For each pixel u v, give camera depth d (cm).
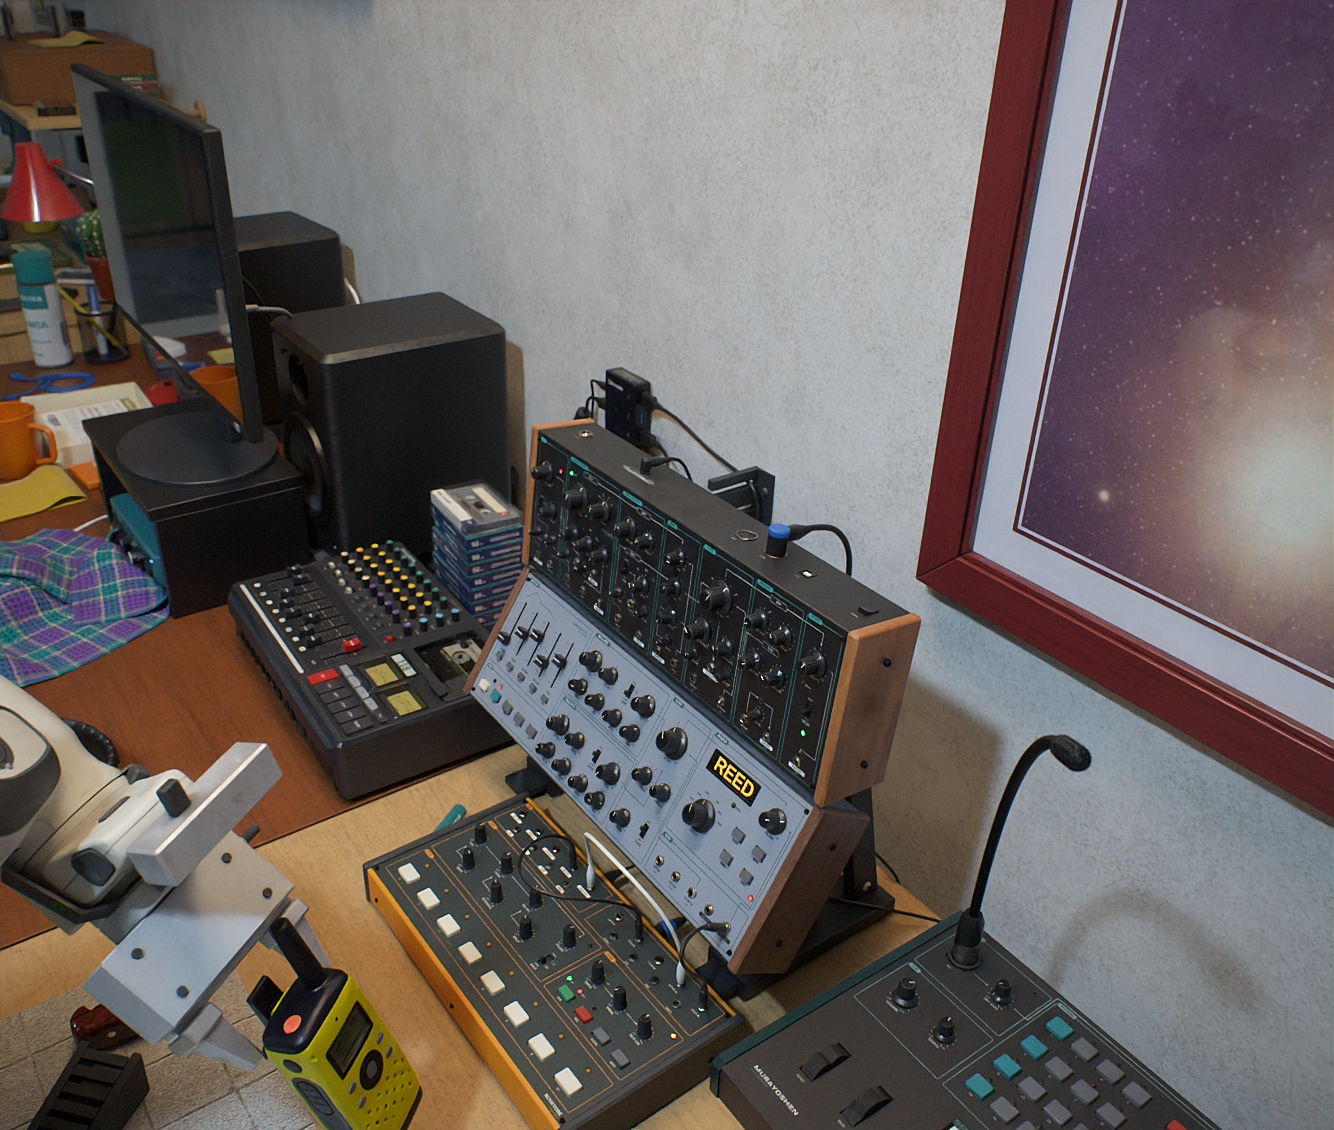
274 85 196.0
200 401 163.2
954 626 99.8
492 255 149.4
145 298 145.5
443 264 161.6
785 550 86.9
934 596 100.8
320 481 140.3
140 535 149.7
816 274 102.2
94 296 216.1
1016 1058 79.4
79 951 96.8
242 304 117.6
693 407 122.4
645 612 96.2
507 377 154.9
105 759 113.0
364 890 103.9
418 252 167.2
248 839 78.3
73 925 68.8
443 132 151.5
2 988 93.2
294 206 203.3
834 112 95.6
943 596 99.9
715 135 108.3
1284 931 81.4
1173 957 89.9
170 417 155.6
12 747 64.4
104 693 127.9
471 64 141.2
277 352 143.2
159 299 139.7
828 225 99.5
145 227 136.1
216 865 74.0
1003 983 83.4
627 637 99.5
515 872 101.0
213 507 138.7
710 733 91.9
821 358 104.5
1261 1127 87.4
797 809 84.6
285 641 124.8
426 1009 93.0
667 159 115.0
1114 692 85.2
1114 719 88.6
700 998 88.4
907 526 101.2
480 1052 88.8
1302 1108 84.0
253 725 124.0
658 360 125.4
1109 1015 96.9
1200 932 87.3
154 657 134.3
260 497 141.7
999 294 84.3
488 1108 85.5
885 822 114.4
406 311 146.7
